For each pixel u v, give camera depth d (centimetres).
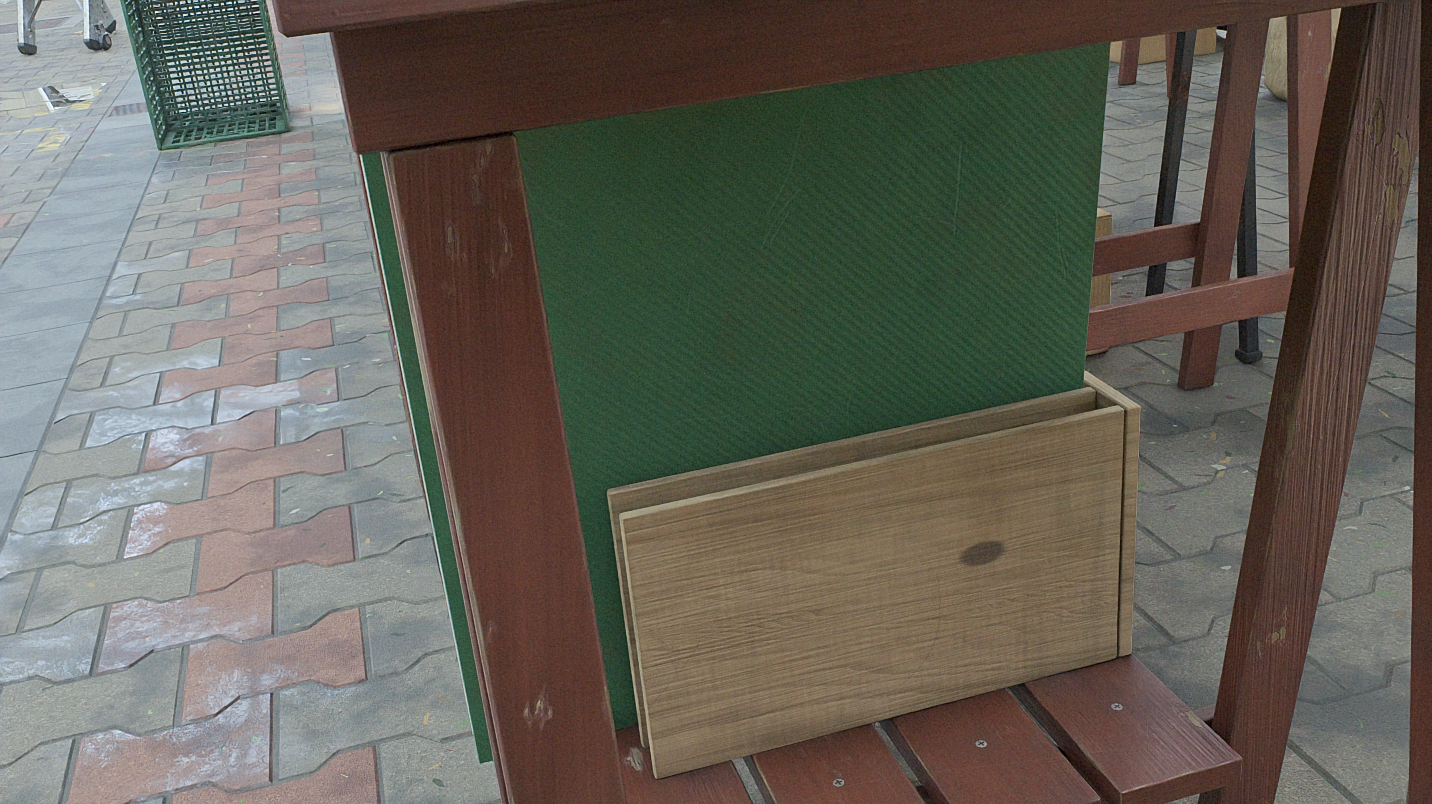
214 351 249.3
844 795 83.6
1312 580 82.5
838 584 85.0
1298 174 162.5
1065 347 88.1
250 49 451.7
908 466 83.3
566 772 56.5
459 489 52.4
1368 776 118.7
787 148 76.1
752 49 51.2
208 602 165.1
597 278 76.3
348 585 165.8
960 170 79.9
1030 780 83.3
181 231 333.1
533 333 51.8
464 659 85.5
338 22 37.3
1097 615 91.9
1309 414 75.7
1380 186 69.3
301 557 173.5
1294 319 73.6
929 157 78.9
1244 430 182.0
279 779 132.5
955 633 89.0
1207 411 188.4
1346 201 69.1
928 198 80.1
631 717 91.6
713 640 83.9
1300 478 77.9
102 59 652.3
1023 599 89.6
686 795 85.0
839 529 83.6
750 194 76.7
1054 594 90.2
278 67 458.2
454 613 83.7
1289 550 80.6
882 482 83.2
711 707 85.6
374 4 37.4
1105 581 91.0
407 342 74.7
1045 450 85.8
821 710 88.2
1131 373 202.6
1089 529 89.1
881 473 82.9
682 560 81.2
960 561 87.0
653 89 50.7
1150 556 155.3
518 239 50.8
